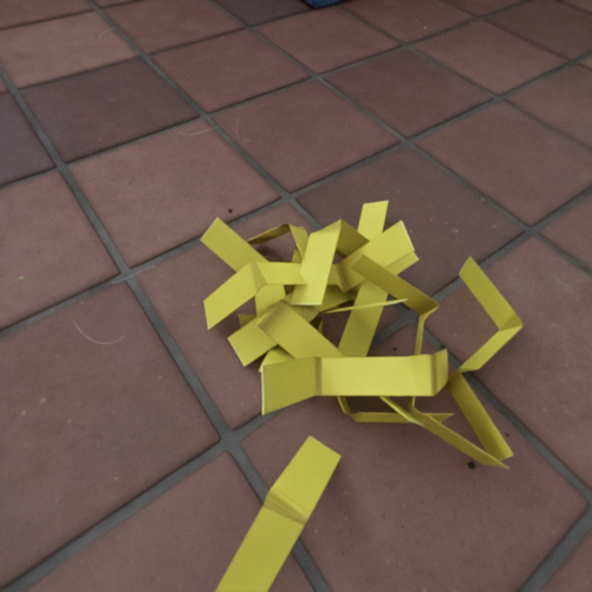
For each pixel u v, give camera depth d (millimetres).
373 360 221
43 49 477
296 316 230
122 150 377
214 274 299
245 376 254
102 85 439
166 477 222
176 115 411
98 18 528
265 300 261
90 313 277
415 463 228
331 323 278
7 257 301
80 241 312
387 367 217
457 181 368
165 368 256
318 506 214
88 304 281
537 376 261
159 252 309
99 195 342
